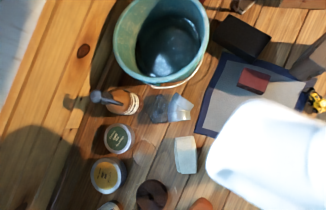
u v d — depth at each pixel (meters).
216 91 0.632
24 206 0.566
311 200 0.196
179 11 0.572
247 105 0.235
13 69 0.373
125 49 0.569
